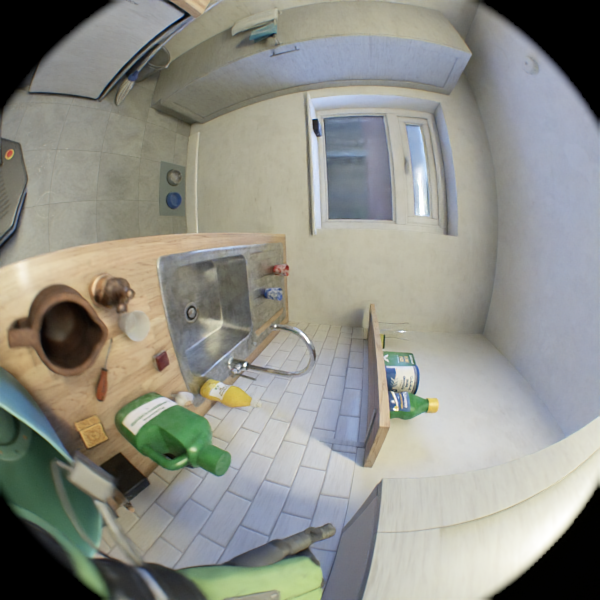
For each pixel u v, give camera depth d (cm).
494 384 59.5
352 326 135.5
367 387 76.8
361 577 5.5
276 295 105.4
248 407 67.8
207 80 66.9
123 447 29.4
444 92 60.0
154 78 63.2
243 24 35.3
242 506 31.7
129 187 90.7
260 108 105.1
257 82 79.6
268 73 71.4
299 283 138.1
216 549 18.7
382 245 114.4
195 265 78.8
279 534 24.9
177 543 17.1
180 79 64.6
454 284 105.4
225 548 19.5
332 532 10.3
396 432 52.7
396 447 47.0
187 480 36.1
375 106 94.8
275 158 116.2
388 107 92.5
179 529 21.1
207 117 111.3
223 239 70.5
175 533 19.6
